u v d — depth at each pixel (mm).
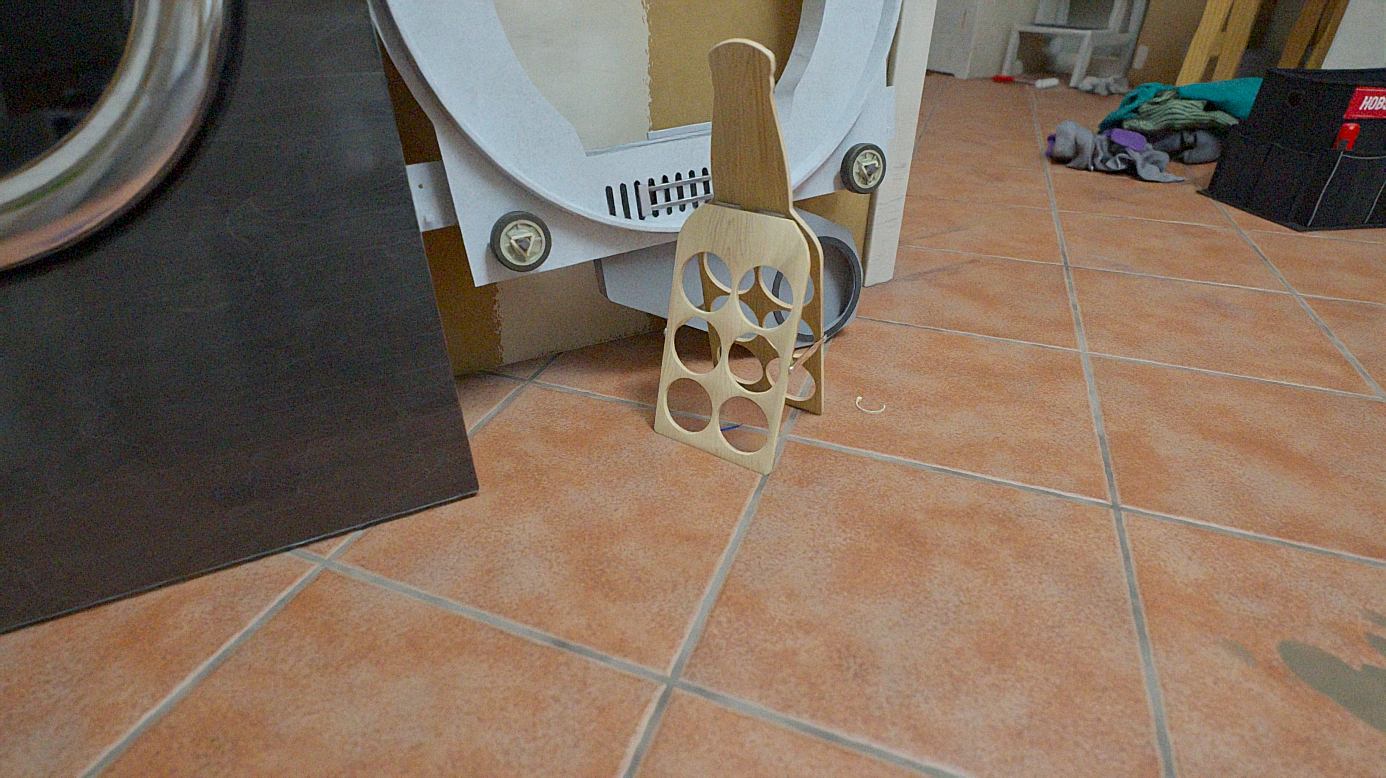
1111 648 583
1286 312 1132
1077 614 613
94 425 581
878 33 891
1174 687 551
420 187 832
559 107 862
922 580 647
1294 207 1475
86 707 539
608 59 861
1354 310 1138
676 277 785
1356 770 494
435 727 524
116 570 614
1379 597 627
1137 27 3081
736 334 759
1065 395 919
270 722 528
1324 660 571
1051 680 557
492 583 645
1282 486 760
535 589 639
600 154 796
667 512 728
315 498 672
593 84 867
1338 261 1322
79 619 611
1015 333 1071
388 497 702
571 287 983
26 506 575
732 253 740
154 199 568
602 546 686
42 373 558
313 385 647
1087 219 1536
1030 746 510
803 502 740
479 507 735
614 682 557
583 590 638
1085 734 518
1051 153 1938
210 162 572
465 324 938
